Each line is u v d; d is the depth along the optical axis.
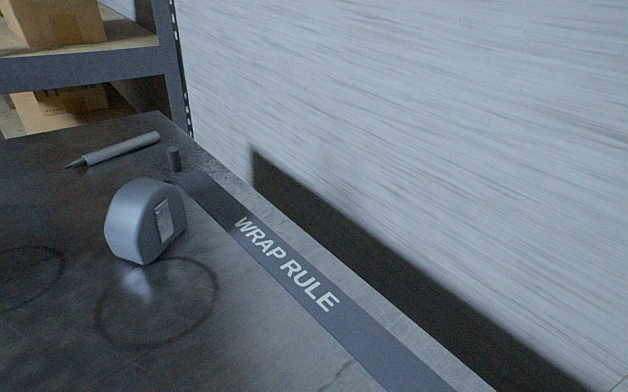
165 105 1.159
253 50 0.698
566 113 0.354
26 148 0.518
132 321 0.311
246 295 0.338
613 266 0.371
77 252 0.369
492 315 0.495
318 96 0.604
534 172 0.392
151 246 0.352
